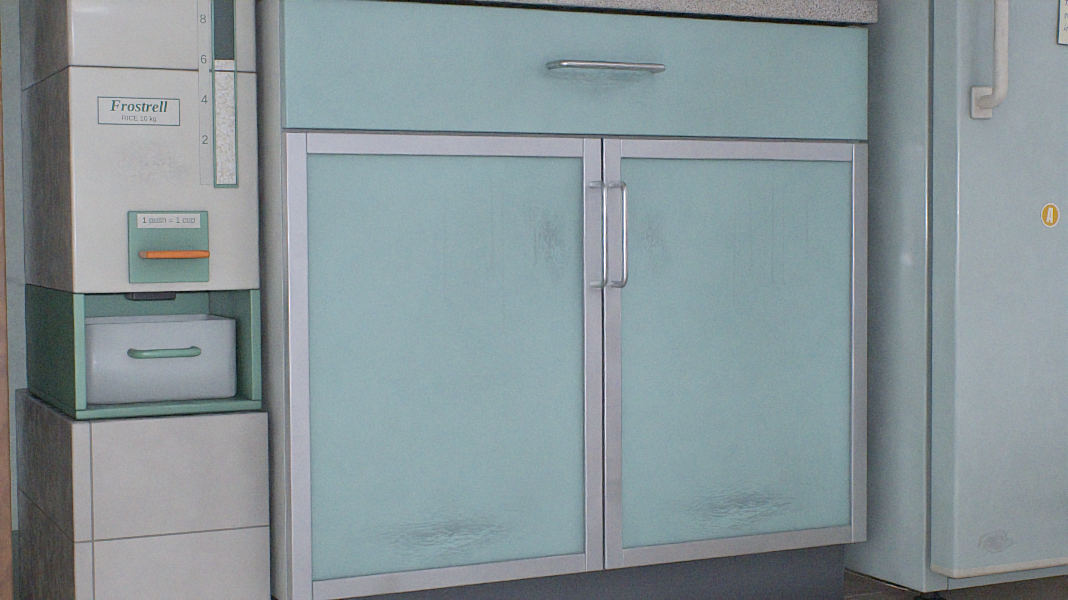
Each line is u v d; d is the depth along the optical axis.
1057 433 2.089
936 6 2.029
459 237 1.881
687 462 2.027
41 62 1.922
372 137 1.825
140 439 1.785
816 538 2.110
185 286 1.820
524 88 1.903
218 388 1.882
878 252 2.148
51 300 1.902
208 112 1.823
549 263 1.933
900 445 2.117
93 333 1.818
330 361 1.820
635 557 1.994
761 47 2.042
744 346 2.056
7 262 2.139
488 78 1.882
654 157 1.983
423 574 1.873
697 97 2.005
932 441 2.059
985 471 2.040
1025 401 2.064
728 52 2.021
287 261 1.789
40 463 1.959
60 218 1.830
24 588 2.111
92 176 1.771
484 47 1.879
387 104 1.830
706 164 2.021
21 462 2.105
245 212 1.846
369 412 1.842
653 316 1.997
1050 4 2.055
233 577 1.837
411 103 1.843
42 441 1.941
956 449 2.021
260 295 1.885
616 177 1.960
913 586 2.100
